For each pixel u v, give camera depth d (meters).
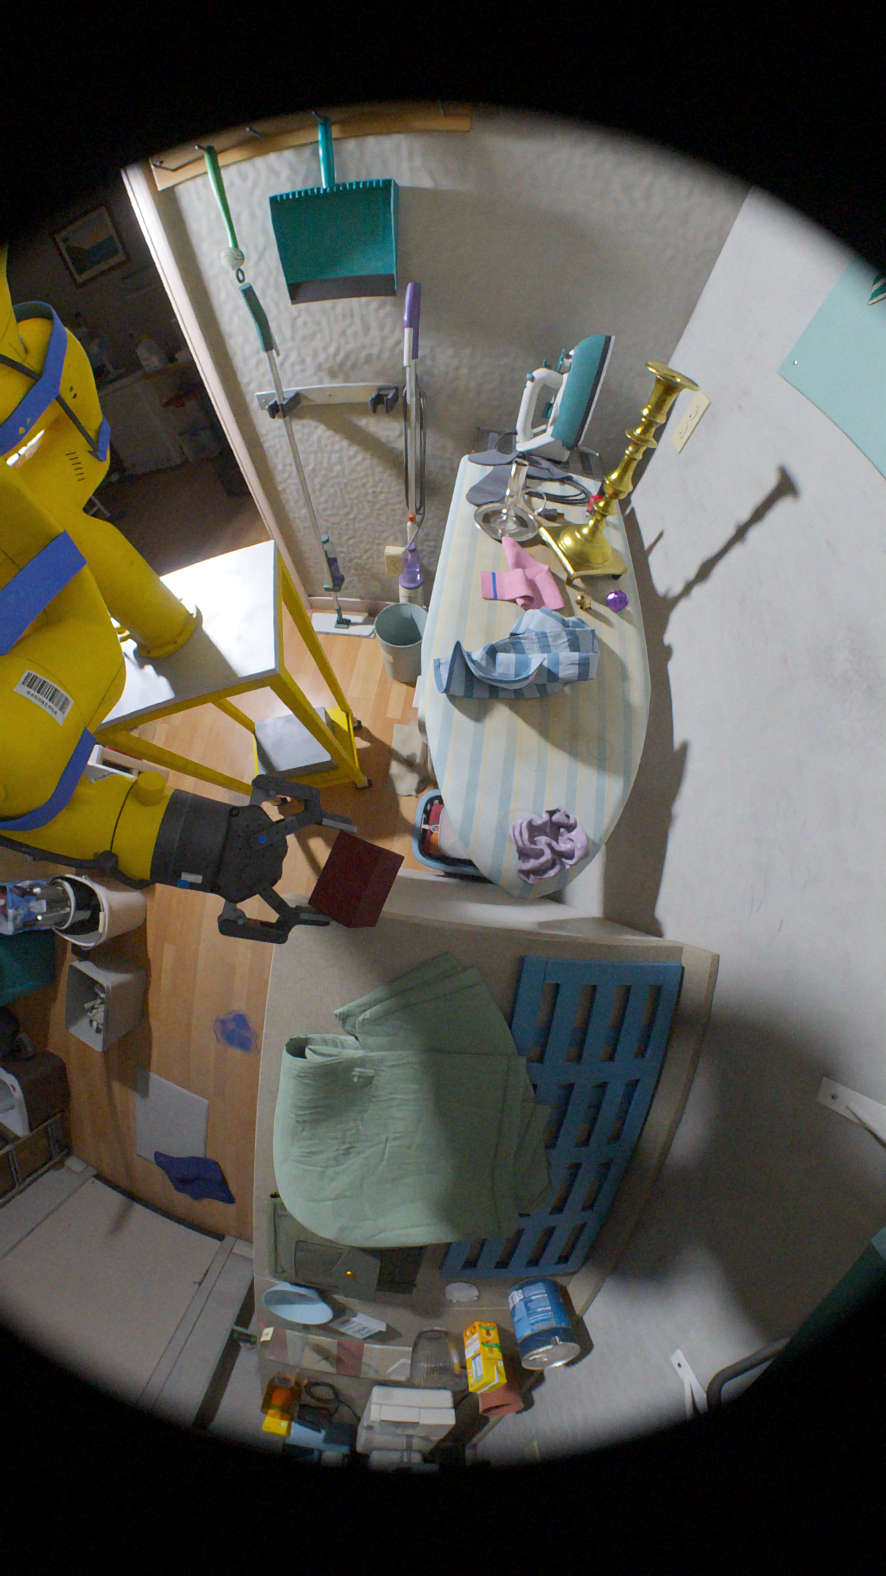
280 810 1.294
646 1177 0.235
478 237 0.202
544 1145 0.284
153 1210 0.796
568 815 0.382
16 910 0.874
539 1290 0.204
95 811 0.157
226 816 0.219
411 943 0.346
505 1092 0.282
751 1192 0.128
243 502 1.704
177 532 1.661
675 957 0.340
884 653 0.143
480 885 0.987
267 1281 0.216
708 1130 0.210
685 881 0.385
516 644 0.400
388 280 0.283
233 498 1.719
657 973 0.323
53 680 0.116
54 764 0.118
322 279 0.275
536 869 0.364
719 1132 0.197
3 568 0.097
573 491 0.533
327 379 0.516
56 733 0.116
